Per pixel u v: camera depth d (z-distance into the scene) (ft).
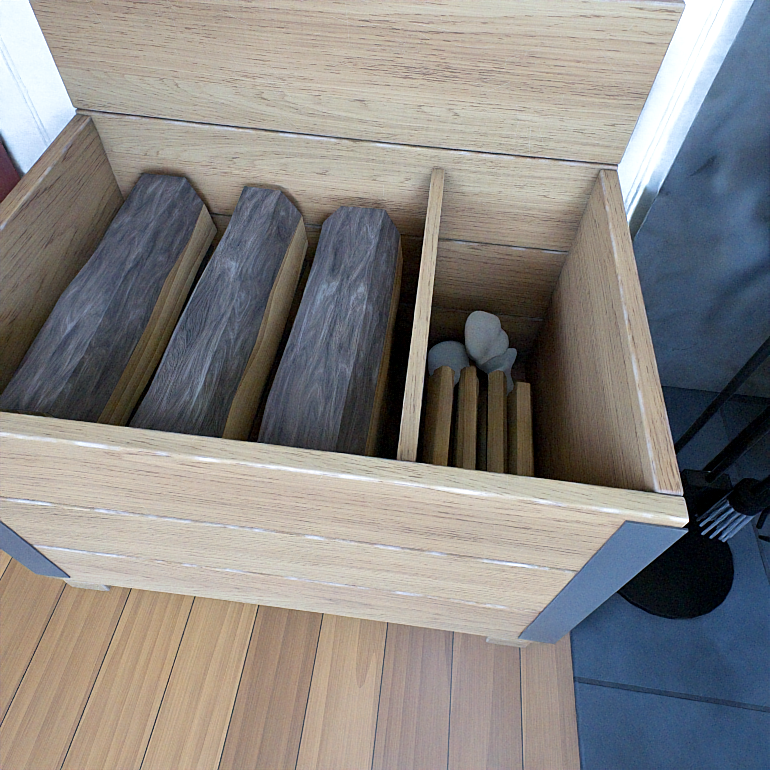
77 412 1.679
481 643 2.363
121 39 1.959
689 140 2.009
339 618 2.400
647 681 2.270
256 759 2.107
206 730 2.154
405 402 1.545
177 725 2.161
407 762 2.117
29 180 1.945
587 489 1.338
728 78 1.841
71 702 2.195
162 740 2.133
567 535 1.439
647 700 2.231
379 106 2.027
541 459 2.450
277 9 1.823
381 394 1.933
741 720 2.207
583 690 2.242
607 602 2.442
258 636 2.349
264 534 1.690
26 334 1.969
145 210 2.137
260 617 2.392
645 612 2.424
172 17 1.882
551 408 2.384
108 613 2.384
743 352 2.797
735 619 2.423
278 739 2.145
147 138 2.243
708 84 1.960
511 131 2.041
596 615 2.408
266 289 2.027
